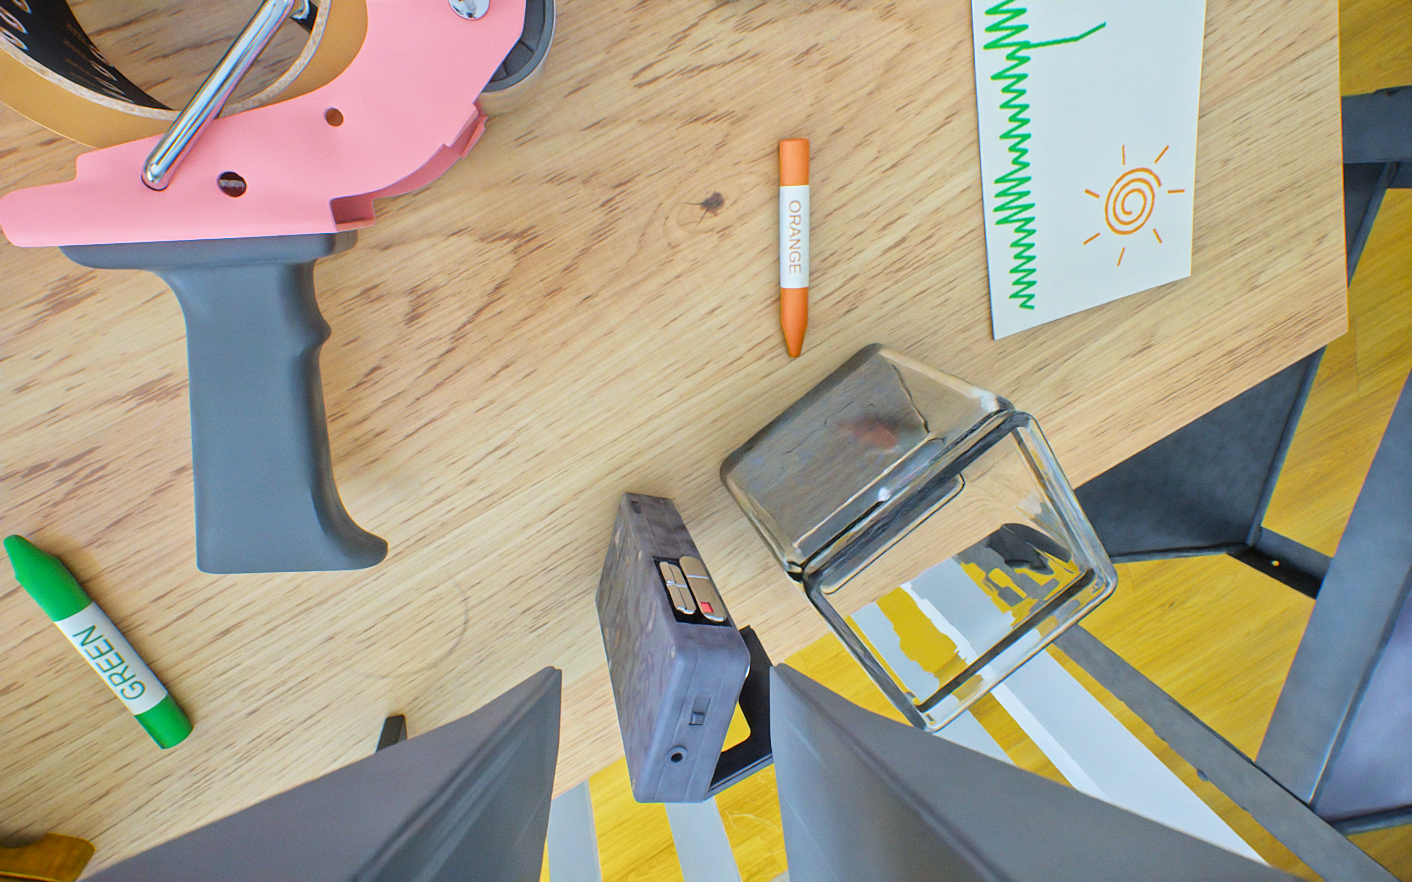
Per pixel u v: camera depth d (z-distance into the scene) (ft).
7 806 0.901
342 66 0.580
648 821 4.492
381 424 0.860
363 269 0.799
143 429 0.797
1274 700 5.795
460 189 0.797
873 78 0.875
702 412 0.966
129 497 0.817
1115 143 0.991
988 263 0.999
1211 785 5.969
